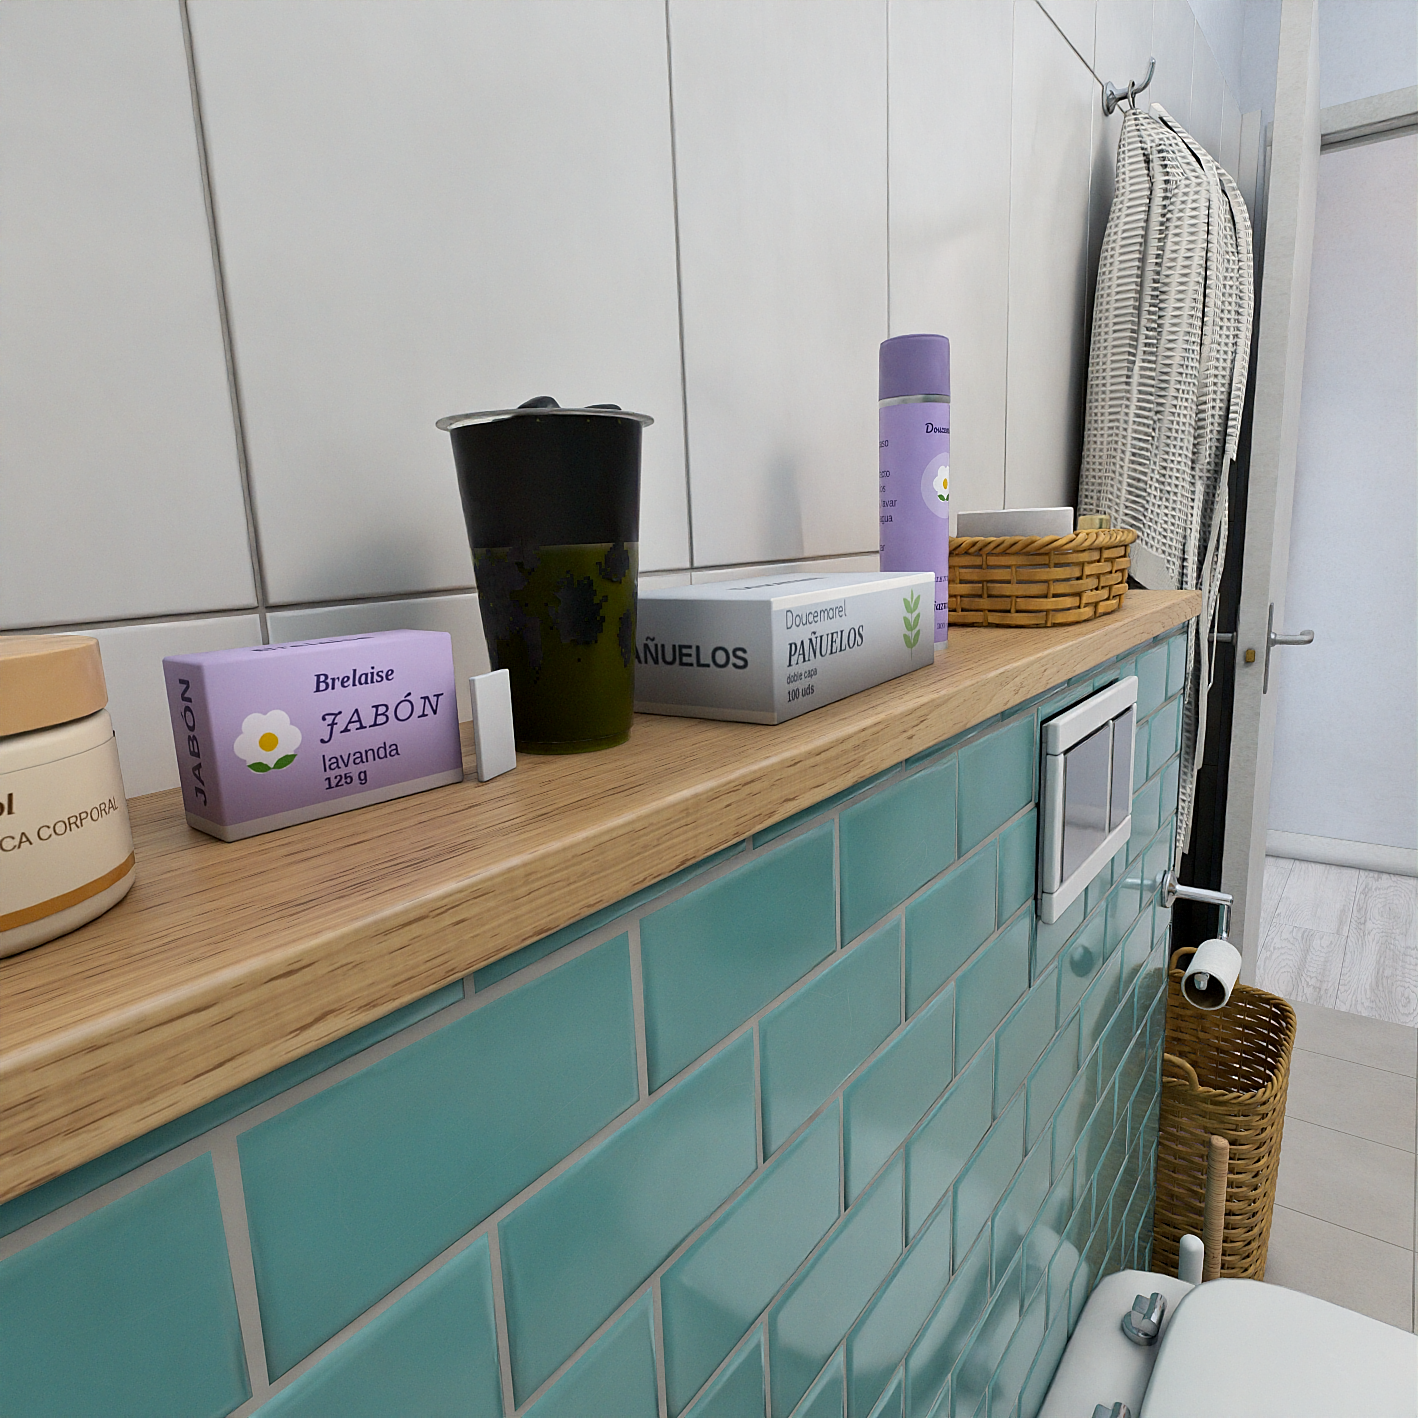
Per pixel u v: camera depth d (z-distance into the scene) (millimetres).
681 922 371
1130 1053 1089
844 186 762
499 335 496
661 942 361
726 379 657
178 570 378
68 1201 203
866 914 502
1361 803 3199
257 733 309
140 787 374
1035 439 1179
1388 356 2946
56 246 336
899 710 487
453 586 486
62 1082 188
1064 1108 869
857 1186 522
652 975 359
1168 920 1210
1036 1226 826
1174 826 1189
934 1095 604
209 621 390
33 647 240
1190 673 1314
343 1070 256
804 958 453
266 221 394
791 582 564
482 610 411
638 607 487
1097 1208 1017
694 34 600
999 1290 755
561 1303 332
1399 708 3088
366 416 439
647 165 576
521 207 501
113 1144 197
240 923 241
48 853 229
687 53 596
